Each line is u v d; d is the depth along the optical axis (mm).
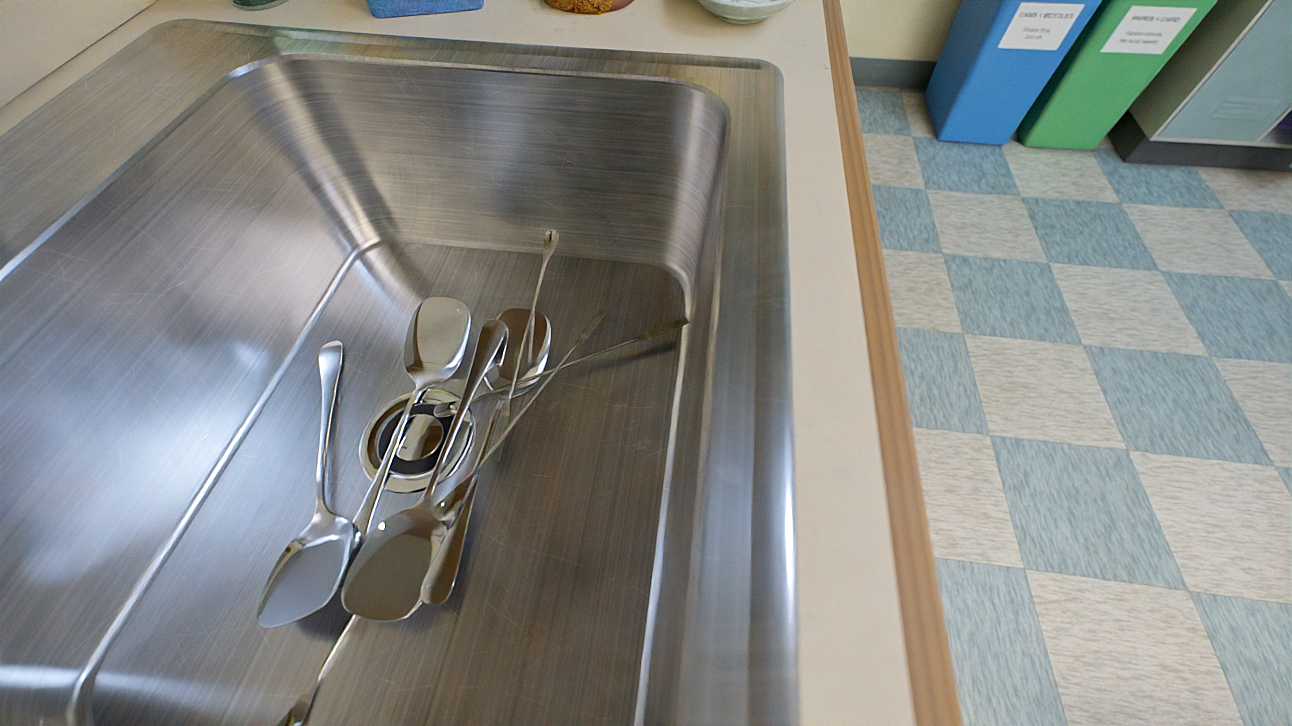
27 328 289
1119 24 1538
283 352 454
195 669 326
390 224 530
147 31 423
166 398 361
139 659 330
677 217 475
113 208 324
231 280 402
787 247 288
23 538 293
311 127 447
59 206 307
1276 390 1302
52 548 306
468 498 375
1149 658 978
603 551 366
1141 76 1645
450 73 406
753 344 251
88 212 312
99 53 411
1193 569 1067
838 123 359
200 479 388
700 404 255
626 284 506
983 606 1027
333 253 504
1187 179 1763
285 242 449
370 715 312
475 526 376
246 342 418
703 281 367
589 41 425
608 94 402
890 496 211
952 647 987
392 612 327
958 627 1006
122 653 332
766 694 170
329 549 360
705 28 438
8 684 288
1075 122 1782
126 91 377
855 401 236
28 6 376
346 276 513
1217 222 1644
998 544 1094
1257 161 1763
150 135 347
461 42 416
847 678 176
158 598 349
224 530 374
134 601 347
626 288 503
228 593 351
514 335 454
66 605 314
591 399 435
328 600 322
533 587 352
